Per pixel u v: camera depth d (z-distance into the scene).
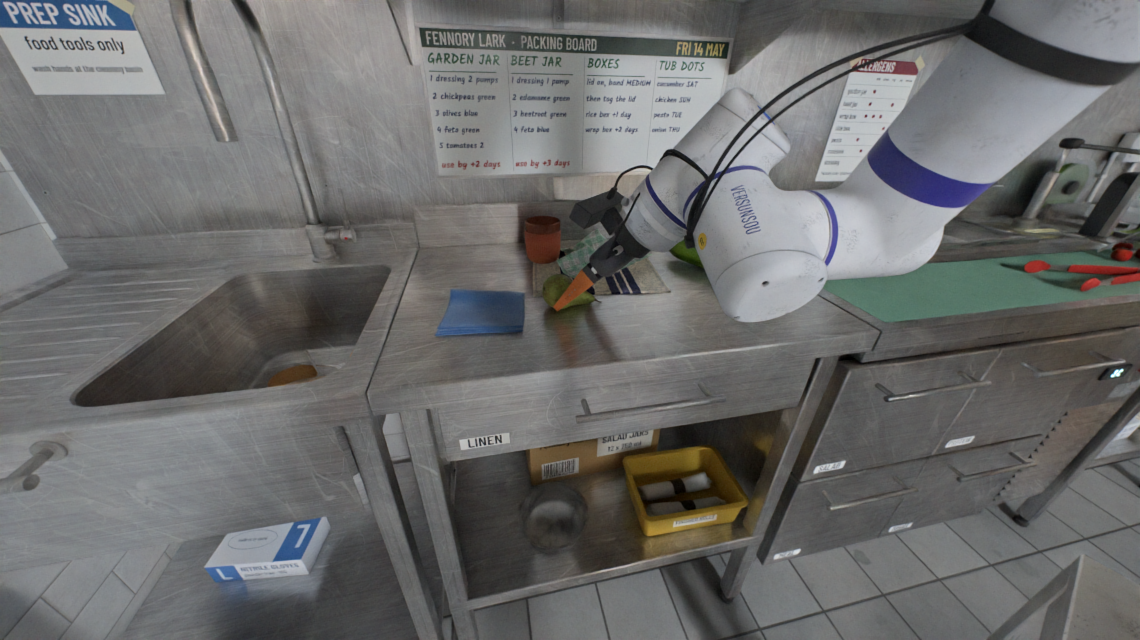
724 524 0.954
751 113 0.402
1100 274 0.856
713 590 1.113
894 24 0.946
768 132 0.403
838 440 0.807
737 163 0.414
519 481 1.053
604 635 1.016
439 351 0.563
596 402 0.611
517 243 0.986
